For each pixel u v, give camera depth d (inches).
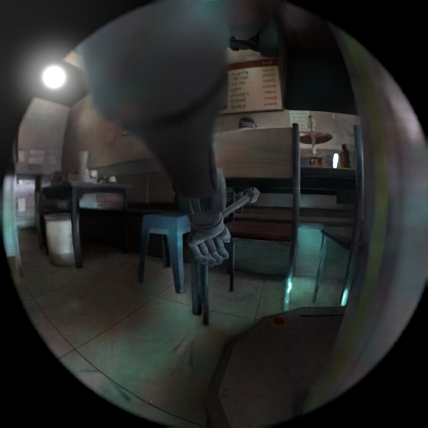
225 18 2.15
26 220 78.24
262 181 27.99
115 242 76.34
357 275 5.64
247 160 24.84
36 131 90.13
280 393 8.28
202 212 11.40
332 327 14.90
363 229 5.63
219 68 2.62
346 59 4.92
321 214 60.38
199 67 2.25
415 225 2.82
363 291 4.89
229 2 1.97
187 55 1.98
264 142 23.76
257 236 27.02
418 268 2.59
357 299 5.21
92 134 102.86
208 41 1.99
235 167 25.56
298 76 8.91
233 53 68.24
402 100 2.60
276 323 16.68
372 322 3.78
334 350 5.83
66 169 117.50
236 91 68.68
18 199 71.23
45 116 94.65
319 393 5.18
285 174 23.03
